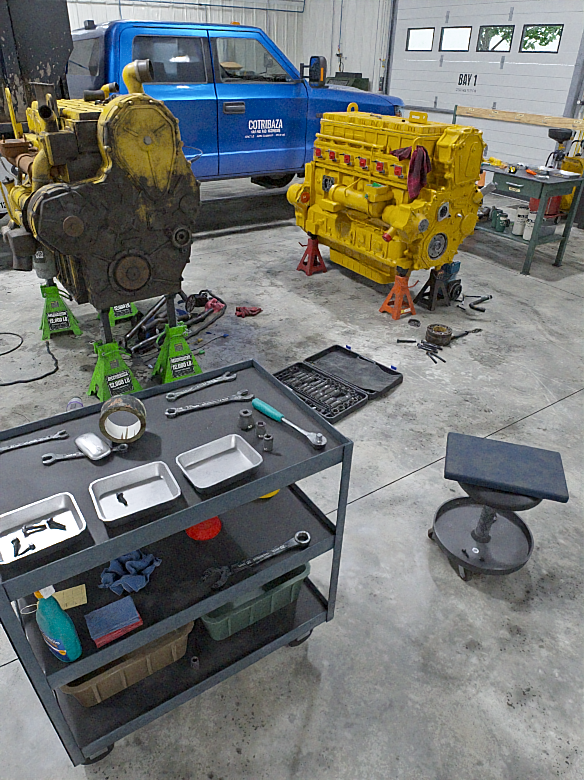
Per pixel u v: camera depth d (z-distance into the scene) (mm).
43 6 3946
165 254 2776
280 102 5492
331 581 1595
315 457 1269
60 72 4222
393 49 9055
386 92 9492
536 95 7189
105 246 2572
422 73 8697
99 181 2422
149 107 2373
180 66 5320
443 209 3749
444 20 8044
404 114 9284
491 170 4987
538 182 4627
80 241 2470
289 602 1720
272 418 1429
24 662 1054
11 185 2979
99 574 1379
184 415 1440
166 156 2527
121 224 2542
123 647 1211
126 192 2510
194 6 9653
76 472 1233
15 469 1236
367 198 3792
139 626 1254
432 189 3663
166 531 1108
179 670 1523
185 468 1248
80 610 1286
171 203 2665
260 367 1641
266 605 1637
